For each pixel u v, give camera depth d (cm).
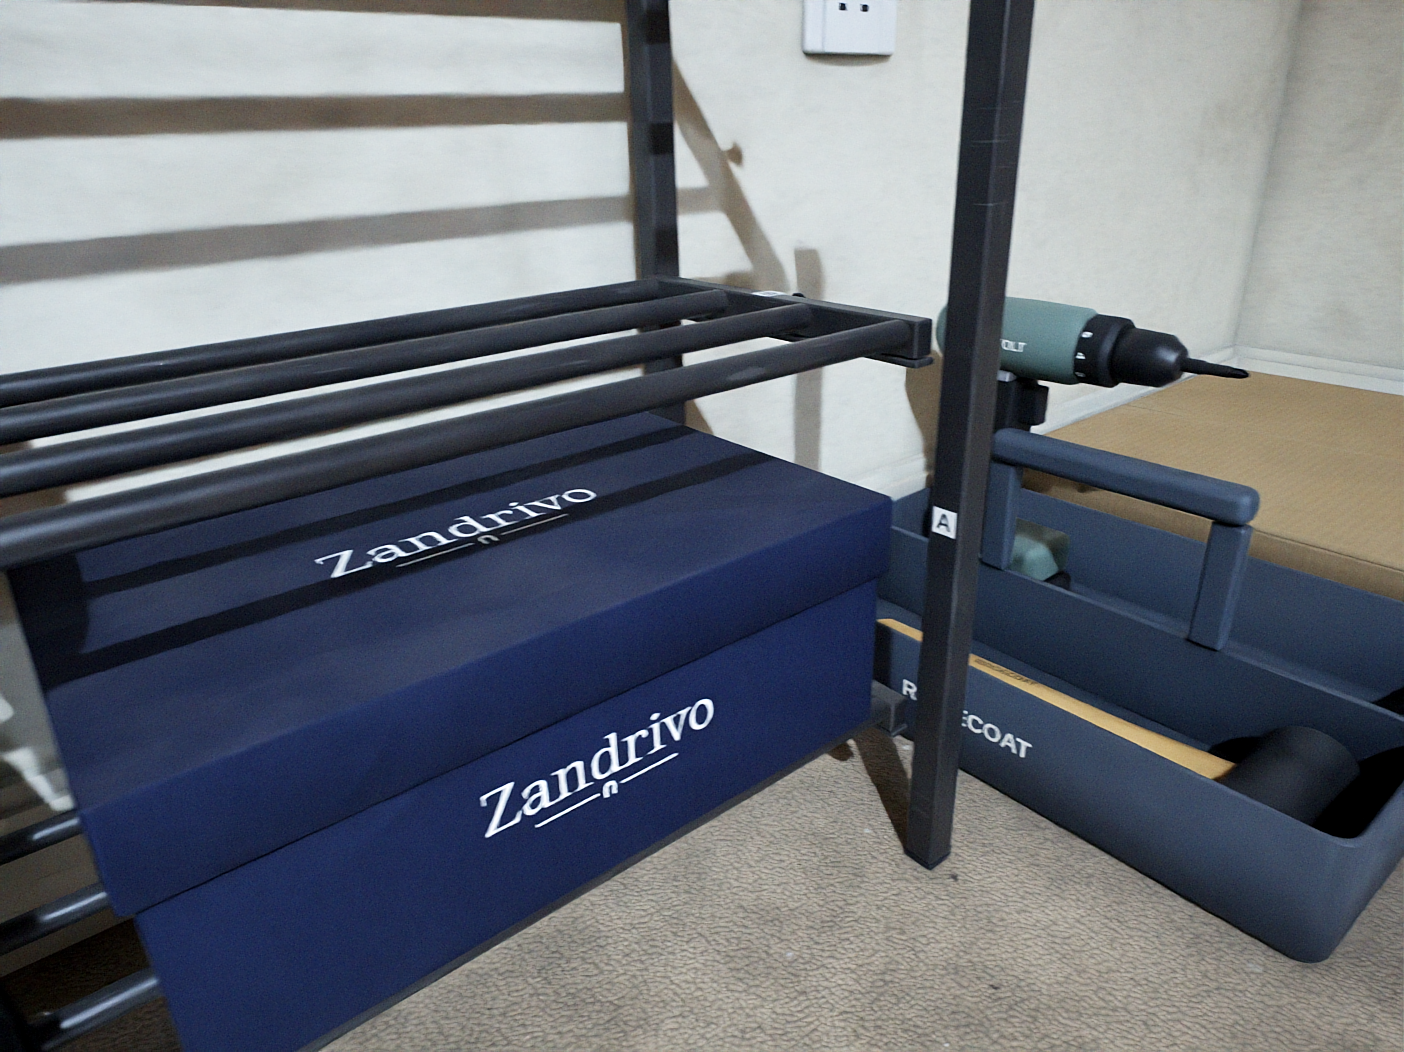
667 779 37.3
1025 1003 42.2
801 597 38.7
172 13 39.4
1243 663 55.0
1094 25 79.7
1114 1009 41.8
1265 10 97.3
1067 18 77.2
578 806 34.6
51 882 45.4
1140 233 94.8
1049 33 76.3
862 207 68.7
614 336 58.3
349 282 47.3
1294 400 95.6
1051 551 69.1
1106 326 59.8
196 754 25.2
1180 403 95.9
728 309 47.8
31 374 35.2
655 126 50.7
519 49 49.2
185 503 23.3
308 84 43.4
